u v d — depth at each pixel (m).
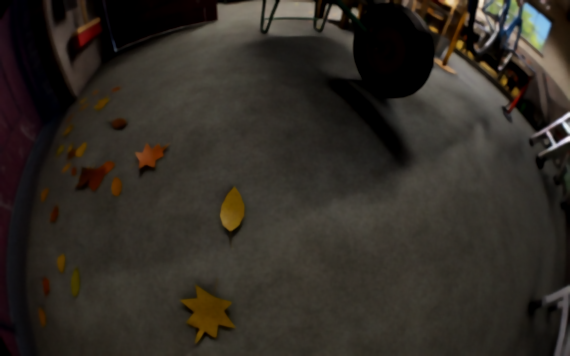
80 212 0.320
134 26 0.969
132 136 0.483
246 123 0.544
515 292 0.281
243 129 0.529
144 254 0.312
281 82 0.691
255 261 0.342
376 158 0.518
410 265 0.356
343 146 0.529
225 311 0.283
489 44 0.705
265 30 1.038
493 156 0.649
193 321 0.258
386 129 0.599
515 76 1.599
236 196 0.408
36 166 0.347
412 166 0.519
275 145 0.505
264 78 0.700
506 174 0.593
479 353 0.202
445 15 1.392
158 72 0.722
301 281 0.330
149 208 0.369
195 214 0.379
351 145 0.535
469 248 0.380
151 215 0.361
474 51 0.714
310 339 0.269
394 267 0.353
